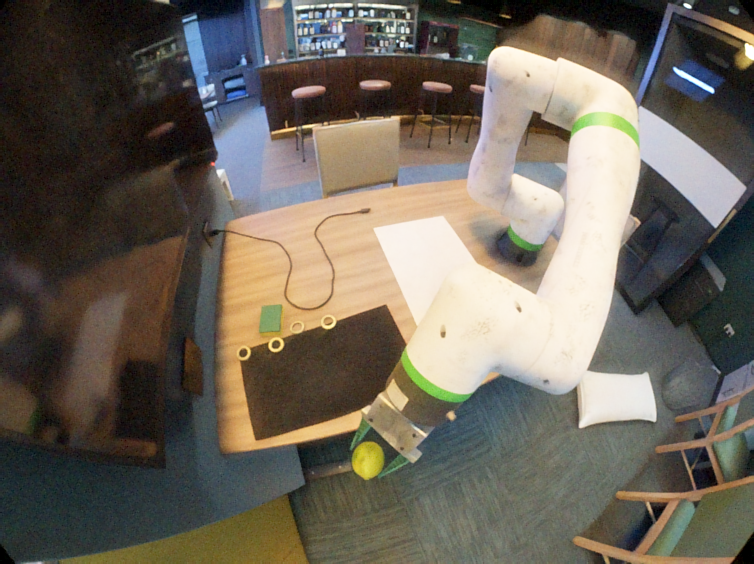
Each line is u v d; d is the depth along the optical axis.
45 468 0.072
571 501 0.766
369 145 1.144
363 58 2.532
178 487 0.255
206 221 0.695
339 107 2.998
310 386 0.536
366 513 0.847
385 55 2.364
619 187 0.227
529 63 0.280
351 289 0.706
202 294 0.599
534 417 1.093
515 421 1.092
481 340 0.232
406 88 2.998
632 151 0.218
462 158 2.785
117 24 0.149
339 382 0.545
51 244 0.123
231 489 0.397
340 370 0.562
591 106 0.254
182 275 0.509
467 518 0.808
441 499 0.880
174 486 0.248
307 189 2.293
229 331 0.615
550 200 0.602
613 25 1.716
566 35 2.620
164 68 0.324
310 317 0.650
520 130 0.420
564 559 0.562
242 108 4.532
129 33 0.184
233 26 3.881
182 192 0.446
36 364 0.087
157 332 0.294
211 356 0.561
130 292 0.250
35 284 0.101
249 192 2.296
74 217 0.156
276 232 0.847
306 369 0.561
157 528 0.166
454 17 3.731
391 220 0.887
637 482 0.712
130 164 0.262
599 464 0.856
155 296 0.309
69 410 0.108
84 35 0.100
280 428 0.473
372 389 0.536
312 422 0.486
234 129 3.597
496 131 0.443
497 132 0.444
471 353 0.237
